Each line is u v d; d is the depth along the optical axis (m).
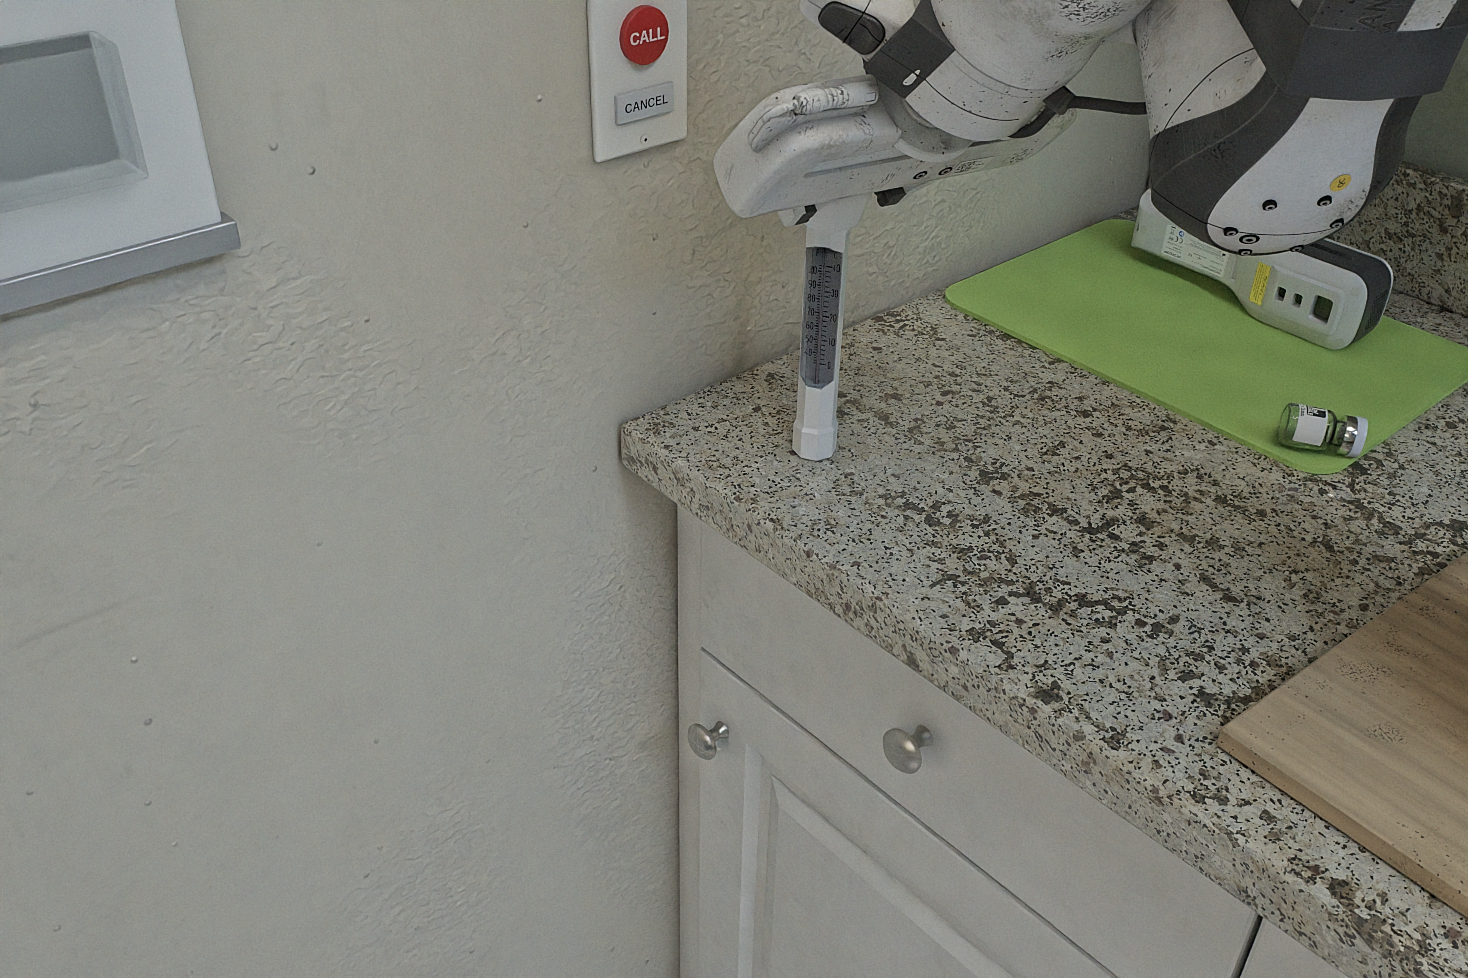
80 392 0.670
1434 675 0.712
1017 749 0.788
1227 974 0.724
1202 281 1.120
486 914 1.092
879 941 0.991
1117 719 0.700
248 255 0.697
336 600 0.840
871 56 0.634
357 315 0.757
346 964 1.003
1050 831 0.792
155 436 0.708
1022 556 0.812
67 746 0.757
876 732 0.892
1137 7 0.563
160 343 0.687
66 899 0.804
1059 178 1.168
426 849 1.005
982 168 0.769
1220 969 0.726
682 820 1.210
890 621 0.777
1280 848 0.631
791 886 1.063
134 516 0.721
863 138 0.664
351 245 0.735
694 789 1.168
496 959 1.129
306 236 0.714
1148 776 0.668
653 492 0.995
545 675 1.007
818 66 0.912
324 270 0.730
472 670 0.951
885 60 0.625
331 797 0.914
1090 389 0.978
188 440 0.722
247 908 0.908
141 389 0.691
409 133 0.728
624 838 1.177
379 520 0.834
